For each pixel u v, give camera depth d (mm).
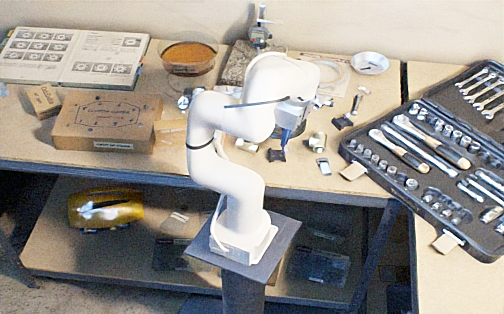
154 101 1645
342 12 1793
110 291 2287
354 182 1546
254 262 1461
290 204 2356
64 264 2152
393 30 1826
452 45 1846
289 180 1546
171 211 2322
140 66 1841
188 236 2244
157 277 2124
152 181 1597
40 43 1879
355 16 1800
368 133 1638
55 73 1783
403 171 1533
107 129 1569
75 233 2244
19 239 2439
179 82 1797
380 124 1650
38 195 2594
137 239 2231
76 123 1582
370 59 1879
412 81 1821
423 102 1690
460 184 1514
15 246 2415
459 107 1707
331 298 2081
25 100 1731
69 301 2255
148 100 1648
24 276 2210
